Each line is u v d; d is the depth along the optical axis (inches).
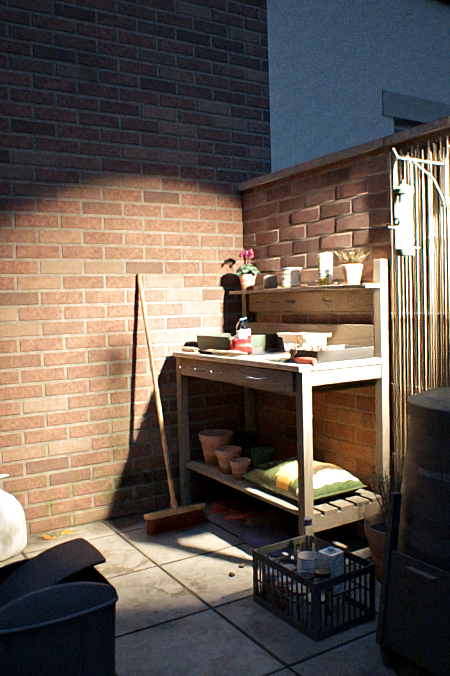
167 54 132.46
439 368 97.18
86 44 123.25
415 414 71.71
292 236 128.00
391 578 71.75
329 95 155.73
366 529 96.07
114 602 60.25
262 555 89.11
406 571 68.72
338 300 115.23
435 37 175.25
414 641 68.12
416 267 100.01
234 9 140.65
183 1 133.96
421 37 172.29
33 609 56.37
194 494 139.46
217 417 141.90
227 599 92.57
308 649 78.33
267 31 145.50
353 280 107.83
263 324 134.80
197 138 136.90
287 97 149.07
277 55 147.18
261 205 136.87
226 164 140.93
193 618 87.09
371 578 84.69
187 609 89.85
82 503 126.09
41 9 118.37
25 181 118.15
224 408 142.78
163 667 75.15
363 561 86.72
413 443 72.46
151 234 132.03
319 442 124.03
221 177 140.37
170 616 87.91
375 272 105.76
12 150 116.68
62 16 120.53
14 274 117.73
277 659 76.35
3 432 117.61
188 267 136.83
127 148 128.57
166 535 119.51
